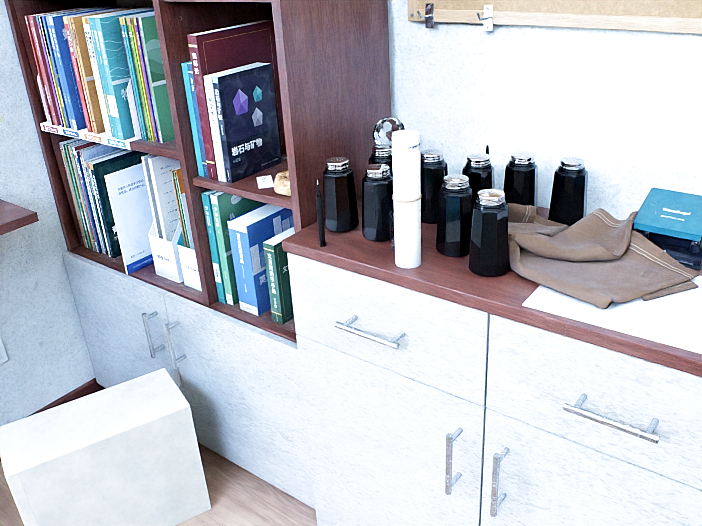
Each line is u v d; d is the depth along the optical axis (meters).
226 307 1.520
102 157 1.732
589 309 0.923
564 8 1.103
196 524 1.627
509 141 1.271
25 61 1.638
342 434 1.307
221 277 1.506
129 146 1.488
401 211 1.023
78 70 1.513
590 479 0.978
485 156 1.136
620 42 1.081
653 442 0.842
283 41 1.096
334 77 1.217
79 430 1.462
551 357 0.938
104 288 1.775
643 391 0.869
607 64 1.107
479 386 1.041
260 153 1.402
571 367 0.924
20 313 1.823
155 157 1.557
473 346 1.018
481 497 1.143
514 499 1.089
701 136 1.060
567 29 1.125
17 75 1.667
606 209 1.205
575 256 1.018
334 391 1.270
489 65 1.236
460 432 1.095
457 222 1.058
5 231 1.483
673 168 1.105
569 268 1.012
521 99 1.224
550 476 1.023
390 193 1.126
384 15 1.290
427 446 1.169
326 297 1.181
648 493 0.924
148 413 1.503
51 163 1.755
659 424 0.873
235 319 1.478
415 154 0.984
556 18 1.111
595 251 1.013
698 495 0.877
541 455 1.018
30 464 1.372
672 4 1.002
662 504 0.917
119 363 1.895
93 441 1.429
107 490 1.488
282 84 1.133
